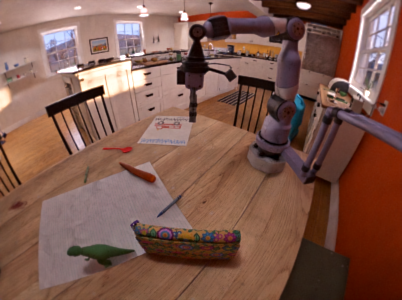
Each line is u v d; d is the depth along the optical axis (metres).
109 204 0.396
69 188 0.427
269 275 0.253
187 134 0.710
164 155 0.590
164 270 0.269
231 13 4.245
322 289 0.369
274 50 4.368
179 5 3.632
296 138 2.154
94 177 0.479
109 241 0.308
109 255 0.246
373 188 0.600
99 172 0.500
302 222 0.350
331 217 1.016
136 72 1.797
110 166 0.528
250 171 0.520
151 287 0.236
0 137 0.486
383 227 0.385
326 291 0.357
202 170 0.525
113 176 0.488
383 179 0.526
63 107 0.737
